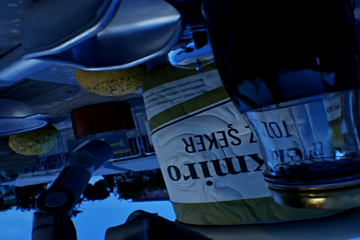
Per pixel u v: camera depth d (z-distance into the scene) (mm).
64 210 123
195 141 273
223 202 263
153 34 158
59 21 119
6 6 141
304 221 241
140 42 164
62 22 118
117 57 173
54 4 120
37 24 128
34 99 411
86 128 531
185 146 278
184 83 279
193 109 274
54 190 130
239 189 257
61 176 141
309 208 93
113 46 176
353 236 233
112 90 254
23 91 357
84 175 148
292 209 243
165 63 297
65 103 481
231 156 260
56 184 136
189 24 175
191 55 183
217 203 266
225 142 261
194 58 187
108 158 173
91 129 529
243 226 256
